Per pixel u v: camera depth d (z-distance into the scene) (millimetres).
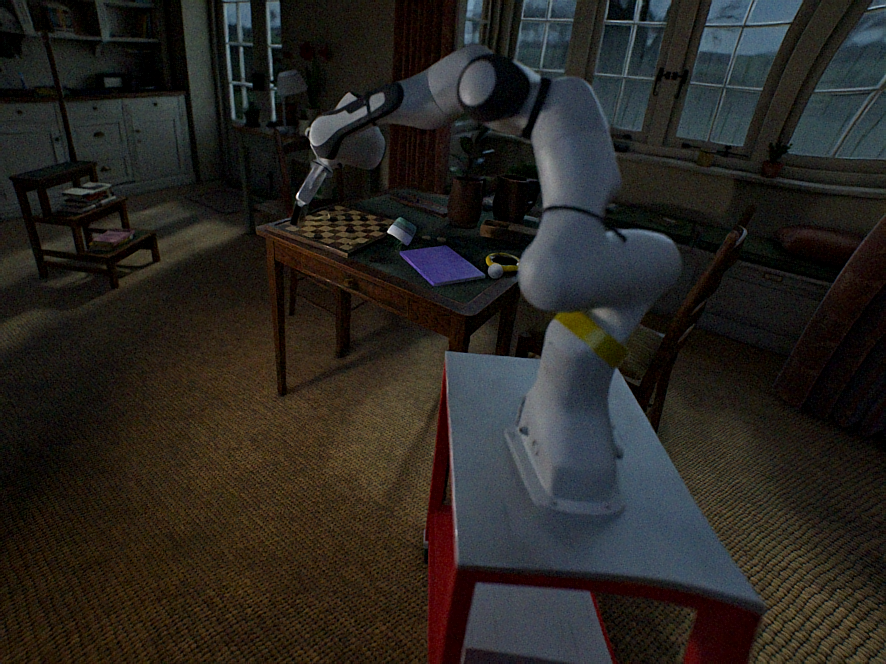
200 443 1605
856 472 1688
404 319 2415
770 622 1228
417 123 895
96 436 1599
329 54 3057
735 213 2645
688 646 678
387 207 1850
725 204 2663
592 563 605
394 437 1680
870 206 2322
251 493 1438
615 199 3032
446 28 2349
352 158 1008
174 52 4154
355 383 1934
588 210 629
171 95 4078
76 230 2435
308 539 1312
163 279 2677
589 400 703
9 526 1319
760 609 593
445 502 1449
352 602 1163
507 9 3120
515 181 1655
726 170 2564
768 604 1259
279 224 1570
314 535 1325
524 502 688
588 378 686
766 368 2197
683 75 2658
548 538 636
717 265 1125
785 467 1654
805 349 1873
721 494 1524
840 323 1752
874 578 1389
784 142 2468
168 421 1688
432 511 1186
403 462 1581
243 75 4161
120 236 2597
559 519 664
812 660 1195
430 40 2461
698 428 1802
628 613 1180
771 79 2428
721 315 2443
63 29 3478
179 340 2147
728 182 2623
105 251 2514
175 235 3281
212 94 4351
